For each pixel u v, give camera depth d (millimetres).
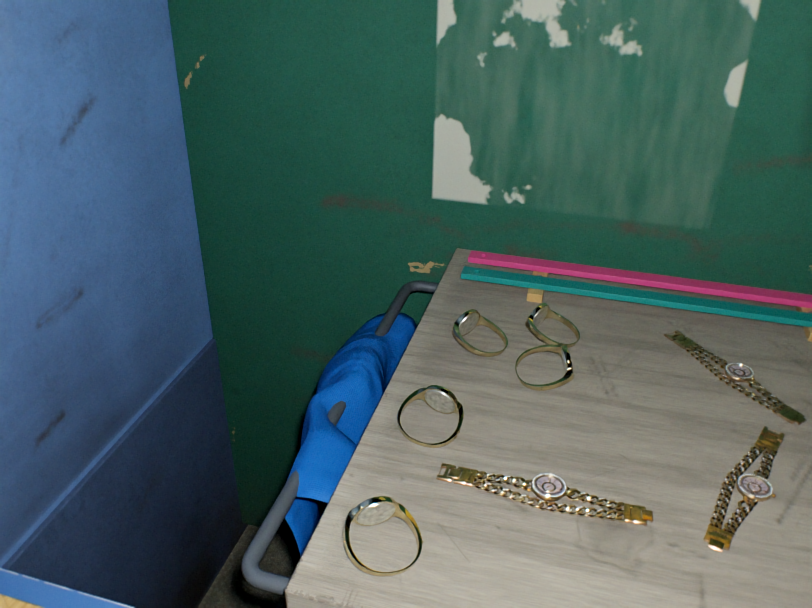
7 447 879
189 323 1263
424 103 1028
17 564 911
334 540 608
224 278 1274
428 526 622
